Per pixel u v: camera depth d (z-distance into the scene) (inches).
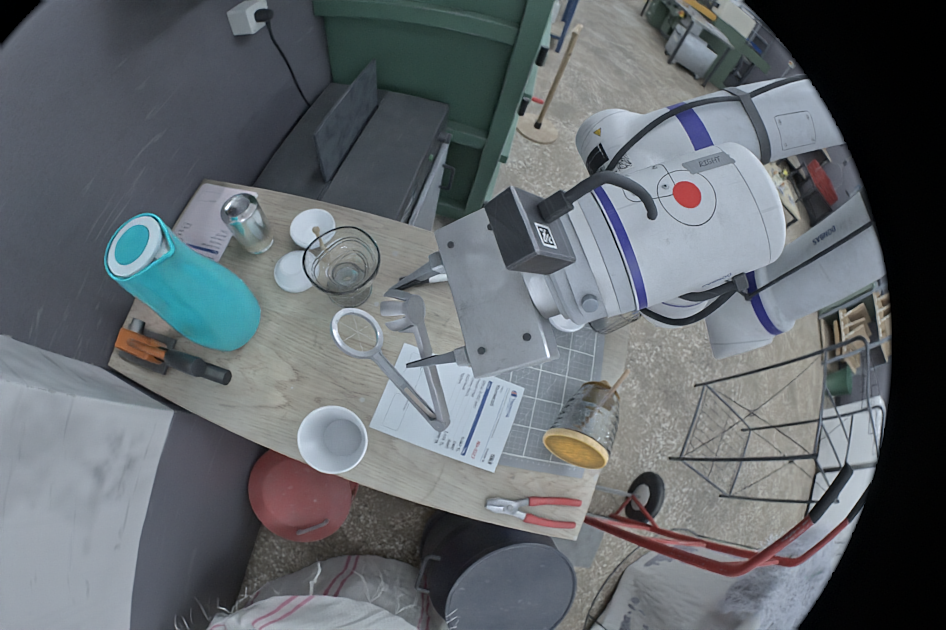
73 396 12.22
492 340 10.66
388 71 35.78
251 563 50.00
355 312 15.64
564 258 6.93
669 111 9.19
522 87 30.07
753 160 4.82
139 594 19.11
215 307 17.96
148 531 20.40
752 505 49.54
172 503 23.56
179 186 24.49
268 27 19.89
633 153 10.90
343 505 38.33
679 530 49.96
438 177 43.56
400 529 51.92
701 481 52.17
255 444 39.65
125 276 12.48
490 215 7.18
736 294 17.61
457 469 21.37
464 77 33.54
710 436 54.34
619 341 23.29
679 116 9.16
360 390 22.51
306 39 29.05
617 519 48.12
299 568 50.07
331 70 37.46
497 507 20.27
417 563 50.52
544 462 21.30
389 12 25.33
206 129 24.07
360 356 14.67
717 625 20.13
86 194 15.75
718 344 20.19
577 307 8.92
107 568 15.27
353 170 32.01
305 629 21.57
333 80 39.25
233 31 19.34
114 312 22.48
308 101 37.12
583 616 46.79
